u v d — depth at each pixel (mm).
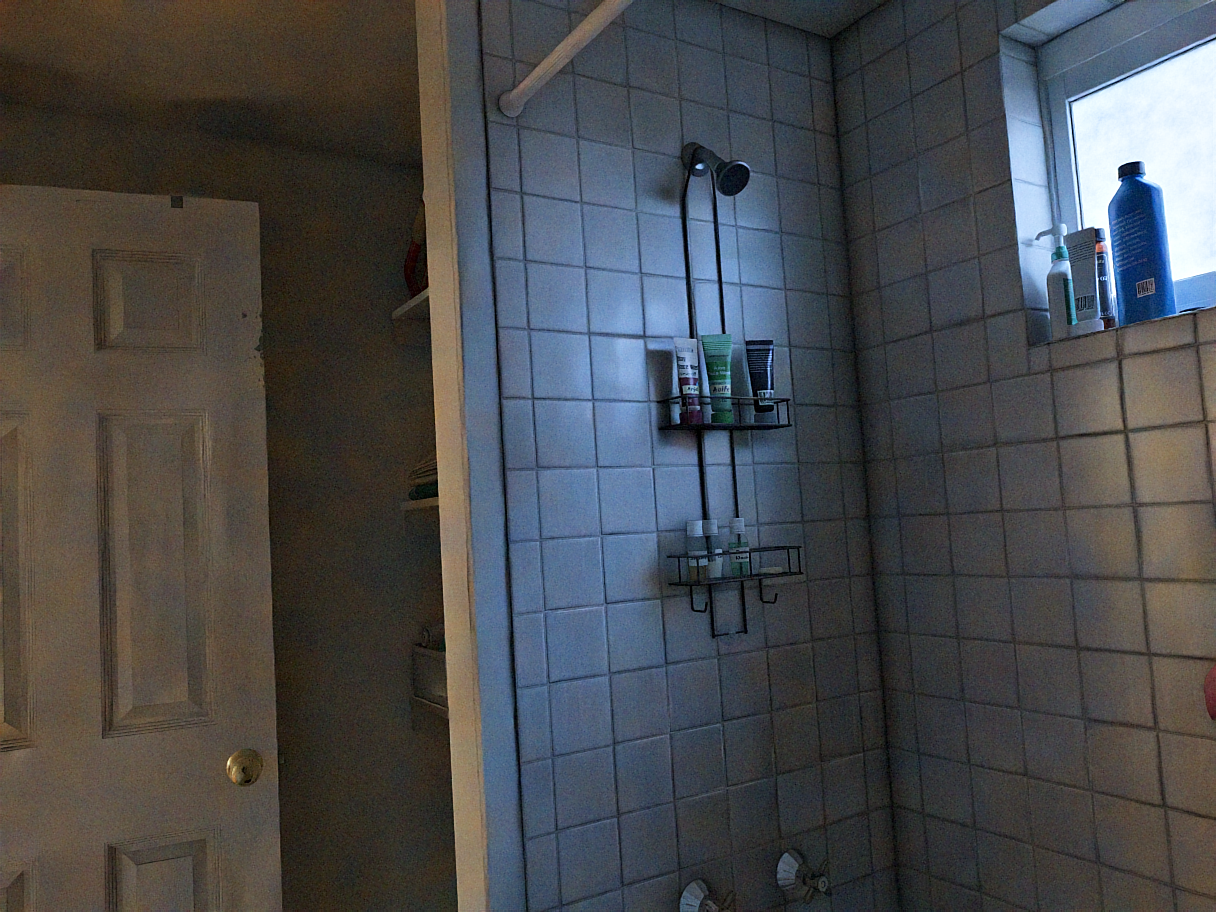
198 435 1801
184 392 1787
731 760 1538
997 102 1516
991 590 1538
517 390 1394
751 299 1657
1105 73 1477
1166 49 1397
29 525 1674
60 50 1711
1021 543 1490
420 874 2189
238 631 1785
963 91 1573
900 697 1704
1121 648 1355
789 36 1773
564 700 1386
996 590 1530
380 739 2169
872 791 1700
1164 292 1323
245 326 1840
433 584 2273
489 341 1386
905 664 1693
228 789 1754
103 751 1681
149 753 1709
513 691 1353
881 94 1722
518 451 1385
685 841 1475
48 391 1699
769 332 1673
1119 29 1449
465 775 1370
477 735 1330
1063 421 1426
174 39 1697
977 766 1568
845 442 1748
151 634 1729
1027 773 1488
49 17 1604
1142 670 1329
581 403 1450
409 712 2212
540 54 1471
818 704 1652
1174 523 1289
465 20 1415
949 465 1606
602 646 1429
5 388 1674
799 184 1749
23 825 1625
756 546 1610
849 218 1794
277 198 2162
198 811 1731
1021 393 1486
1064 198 1538
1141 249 1344
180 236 1809
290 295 2156
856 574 1732
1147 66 1428
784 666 1618
